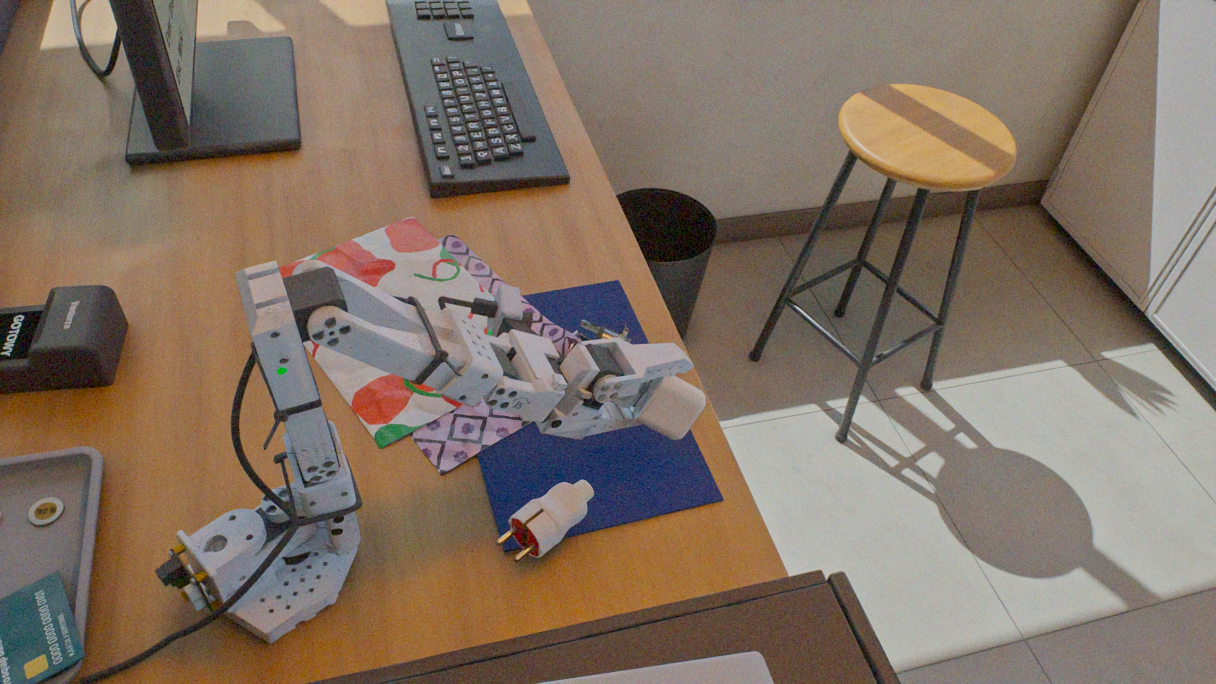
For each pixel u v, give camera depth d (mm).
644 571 688
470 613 655
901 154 1629
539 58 1196
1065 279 2468
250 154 1009
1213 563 1870
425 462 742
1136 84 2226
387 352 530
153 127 798
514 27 1248
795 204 2446
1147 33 2173
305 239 919
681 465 756
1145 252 2276
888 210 2547
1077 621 1757
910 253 2496
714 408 2064
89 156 987
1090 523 1919
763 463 1967
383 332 525
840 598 572
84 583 631
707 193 2335
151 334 816
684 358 689
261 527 606
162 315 833
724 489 745
